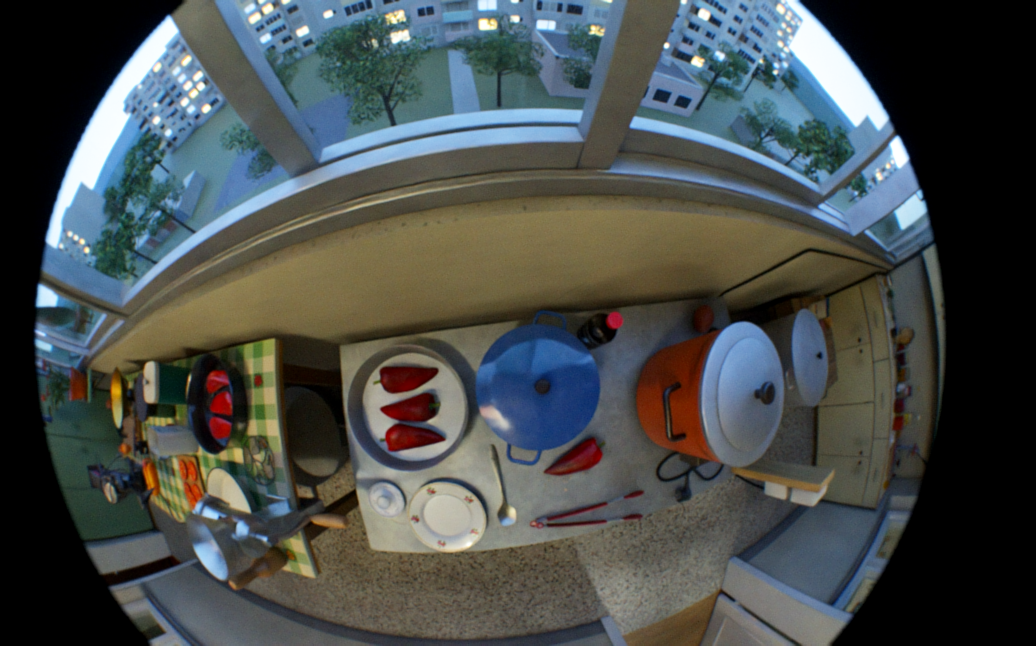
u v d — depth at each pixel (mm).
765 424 319
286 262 276
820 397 479
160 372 344
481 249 344
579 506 566
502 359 491
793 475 335
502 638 963
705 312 587
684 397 396
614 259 414
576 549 1080
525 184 257
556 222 300
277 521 359
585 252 383
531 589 1040
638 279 519
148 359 454
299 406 1221
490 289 489
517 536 556
